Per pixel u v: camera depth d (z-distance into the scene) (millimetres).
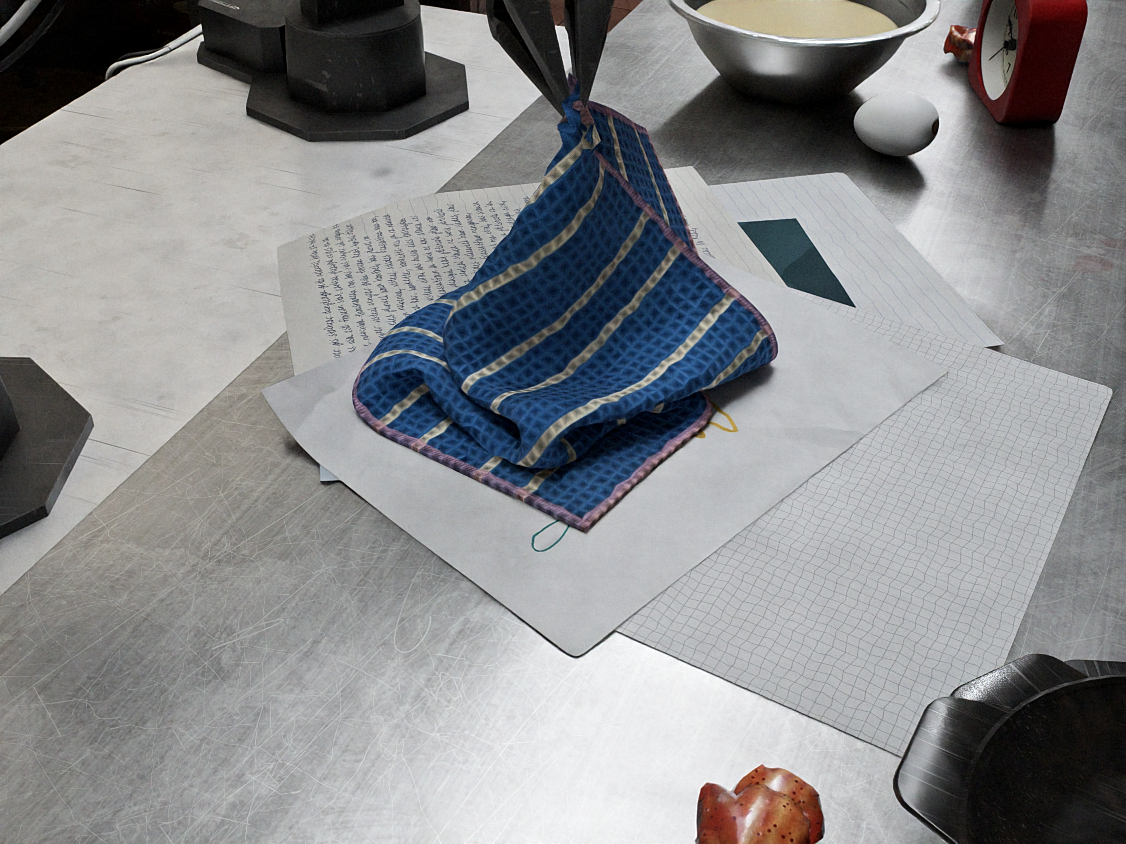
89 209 1019
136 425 799
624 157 609
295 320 689
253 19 1207
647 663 500
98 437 788
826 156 859
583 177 570
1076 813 423
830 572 541
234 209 1023
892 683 493
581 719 478
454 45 1306
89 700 481
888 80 964
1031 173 844
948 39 996
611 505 569
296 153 1104
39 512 725
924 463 599
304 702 482
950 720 431
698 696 487
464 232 766
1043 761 430
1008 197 816
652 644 507
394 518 564
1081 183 833
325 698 484
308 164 1088
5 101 2244
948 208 803
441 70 1231
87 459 771
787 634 513
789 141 877
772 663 500
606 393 592
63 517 730
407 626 514
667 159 852
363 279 720
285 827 439
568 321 605
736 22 944
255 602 523
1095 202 813
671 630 513
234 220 1008
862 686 492
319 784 453
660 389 598
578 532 557
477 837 437
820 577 539
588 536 555
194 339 875
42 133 1128
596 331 615
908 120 828
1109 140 886
